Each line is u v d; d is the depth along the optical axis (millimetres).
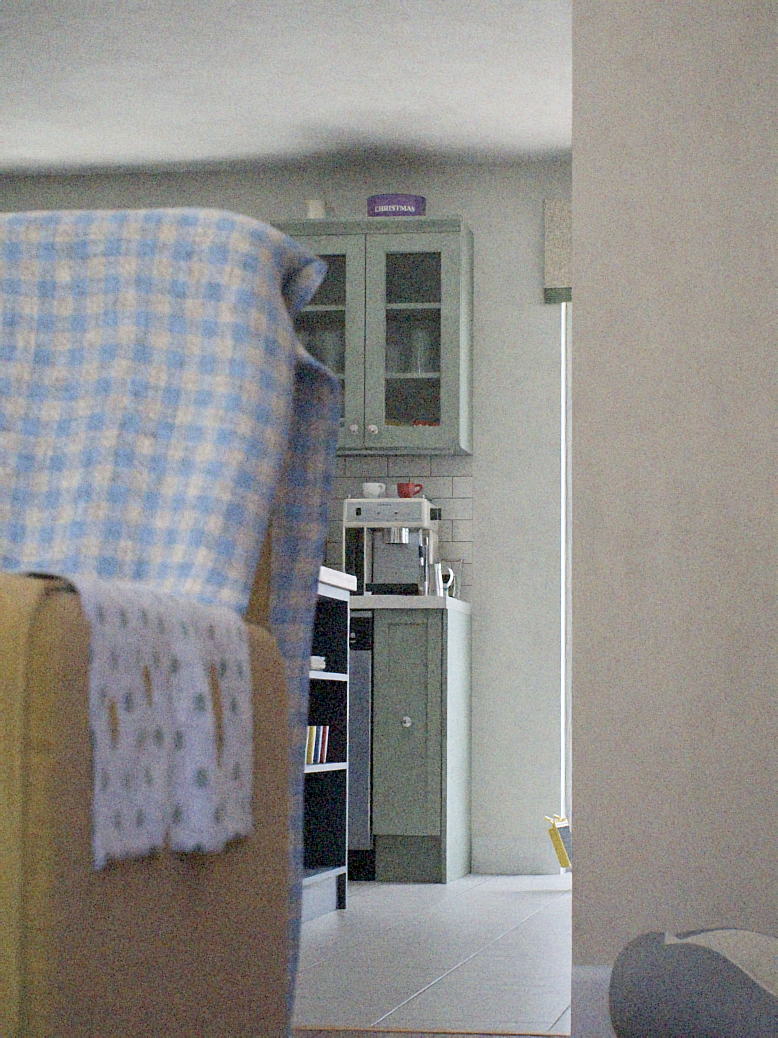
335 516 8735
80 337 2057
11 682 1400
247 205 8885
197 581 1955
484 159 8703
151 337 2045
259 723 1914
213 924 1759
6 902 1391
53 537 2007
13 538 2011
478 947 5773
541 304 8687
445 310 8411
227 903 1801
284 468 2202
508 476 8658
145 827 1565
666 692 4140
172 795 1644
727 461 4154
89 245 2076
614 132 4229
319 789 6935
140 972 1568
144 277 2060
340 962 5399
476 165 8763
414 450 8487
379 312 8447
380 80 7634
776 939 3960
